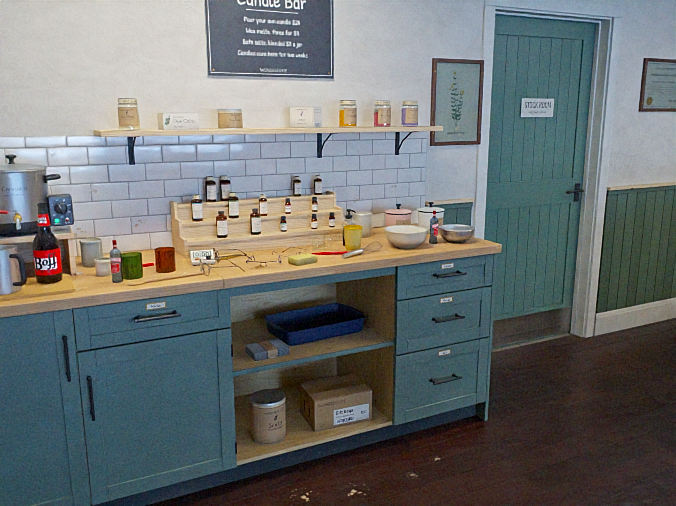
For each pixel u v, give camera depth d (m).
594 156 4.000
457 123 3.416
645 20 3.931
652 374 3.641
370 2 3.050
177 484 2.477
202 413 2.398
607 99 3.888
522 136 3.795
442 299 2.819
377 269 2.650
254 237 2.742
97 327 2.155
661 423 3.070
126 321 2.197
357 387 2.855
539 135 3.855
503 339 4.038
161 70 2.669
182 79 2.716
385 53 3.141
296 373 3.232
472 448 2.843
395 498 2.476
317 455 2.759
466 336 2.931
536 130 3.837
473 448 2.843
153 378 2.282
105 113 2.601
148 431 2.312
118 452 2.276
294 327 2.925
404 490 2.529
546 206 3.998
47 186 2.329
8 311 1.993
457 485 2.562
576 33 3.821
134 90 2.635
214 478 2.547
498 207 3.805
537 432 2.985
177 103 2.726
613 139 4.006
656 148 4.211
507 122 3.721
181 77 2.712
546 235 4.048
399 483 2.576
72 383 2.146
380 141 3.216
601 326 4.279
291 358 2.570
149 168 2.716
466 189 3.542
